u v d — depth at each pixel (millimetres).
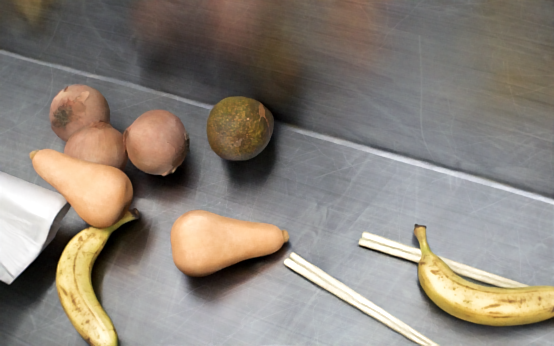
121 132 928
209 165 878
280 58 814
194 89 926
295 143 881
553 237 762
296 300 760
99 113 887
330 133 874
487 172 805
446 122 775
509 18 641
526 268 746
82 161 805
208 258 748
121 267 811
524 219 780
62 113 875
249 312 759
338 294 751
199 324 758
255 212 831
